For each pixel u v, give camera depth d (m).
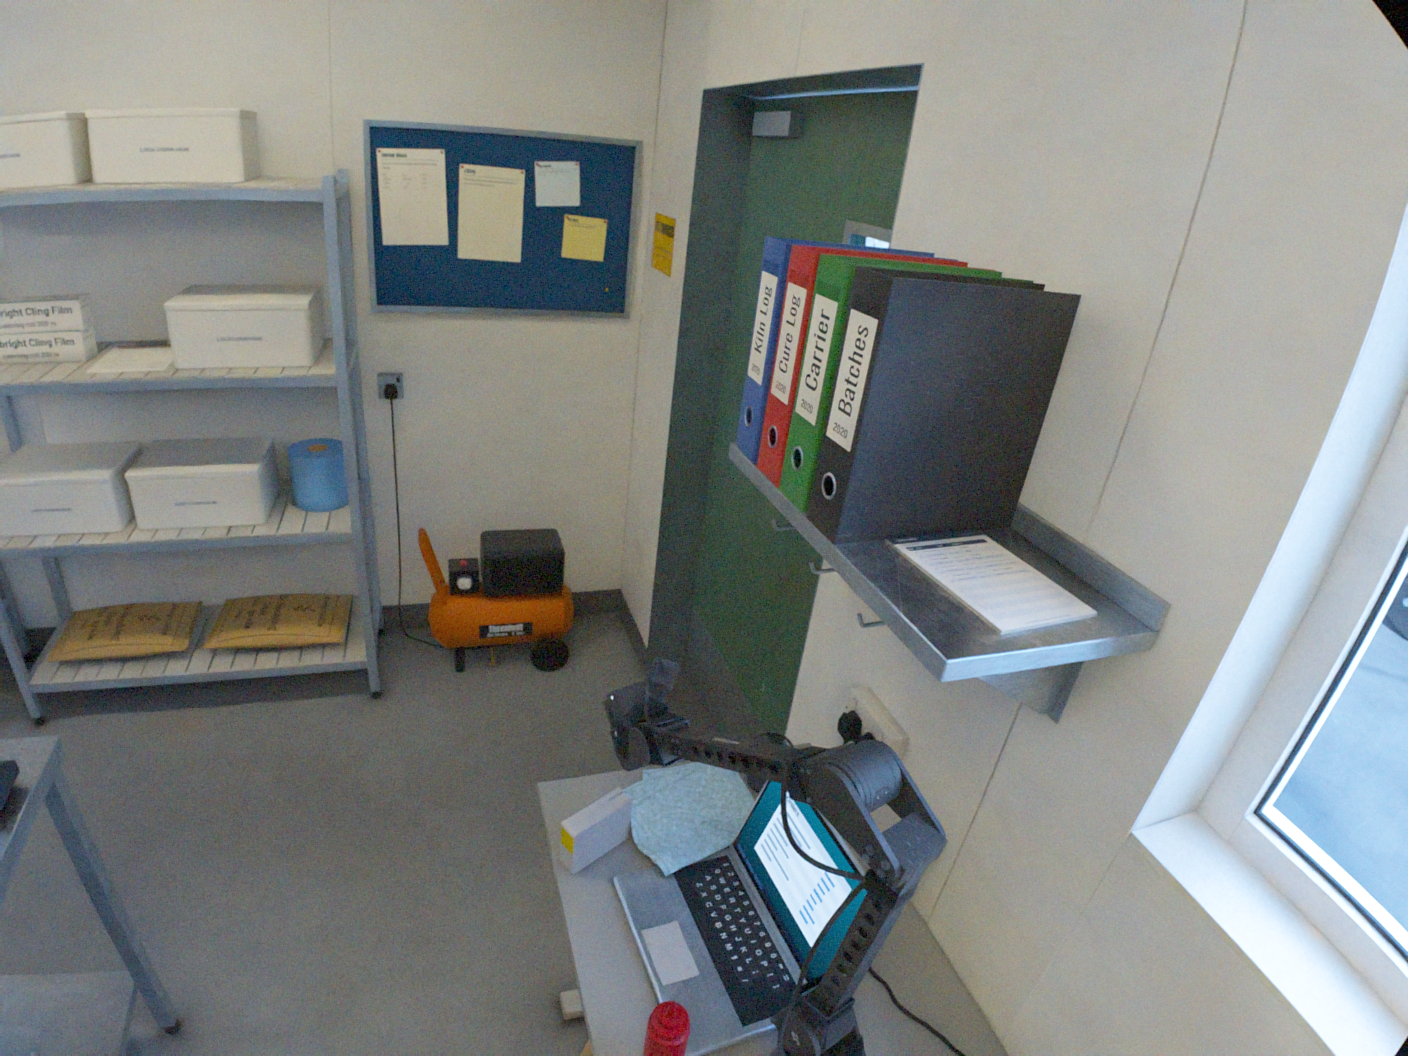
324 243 2.352
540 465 2.941
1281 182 0.640
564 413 2.870
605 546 3.203
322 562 2.860
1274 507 0.681
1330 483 0.662
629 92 2.409
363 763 2.421
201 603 2.711
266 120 2.135
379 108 2.217
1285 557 0.693
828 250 1.004
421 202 2.371
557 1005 1.785
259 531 2.311
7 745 1.157
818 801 0.785
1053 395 0.951
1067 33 0.864
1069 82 0.873
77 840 1.254
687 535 2.745
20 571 2.507
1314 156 0.604
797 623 2.045
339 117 2.195
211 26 1.967
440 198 2.382
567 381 2.815
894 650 1.330
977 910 1.135
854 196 1.657
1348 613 0.711
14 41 1.782
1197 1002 0.759
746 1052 1.038
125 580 2.650
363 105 2.199
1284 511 0.671
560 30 2.261
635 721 1.119
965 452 0.930
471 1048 1.662
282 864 2.039
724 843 1.341
